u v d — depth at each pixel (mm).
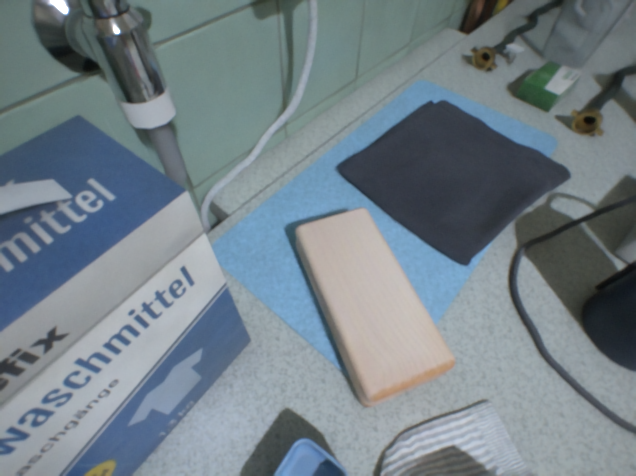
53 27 206
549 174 409
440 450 257
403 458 252
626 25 675
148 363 187
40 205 137
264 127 420
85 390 156
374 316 275
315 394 283
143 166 150
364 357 257
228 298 225
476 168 419
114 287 137
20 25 201
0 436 129
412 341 264
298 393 283
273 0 326
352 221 330
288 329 314
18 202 127
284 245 361
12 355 115
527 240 374
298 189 407
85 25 177
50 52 215
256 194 408
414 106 503
